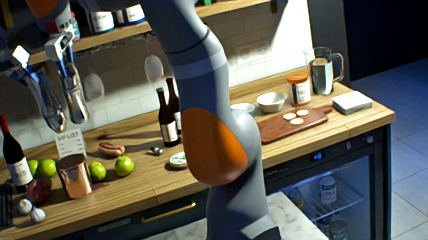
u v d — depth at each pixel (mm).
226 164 1223
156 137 2079
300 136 1859
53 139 2116
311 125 1899
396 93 4290
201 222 1656
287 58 2363
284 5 2271
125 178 1805
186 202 1736
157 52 2149
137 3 1262
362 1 4493
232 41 2245
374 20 4602
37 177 1933
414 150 3374
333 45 2427
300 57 2384
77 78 1497
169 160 1874
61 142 2003
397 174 3152
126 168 1789
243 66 2302
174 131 1955
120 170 1789
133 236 1719
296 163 1845
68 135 2005
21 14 1911
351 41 4589
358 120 1889
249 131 1279
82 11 1993
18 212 1703
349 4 4457
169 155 1911
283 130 1893
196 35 1166
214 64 1207
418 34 4835
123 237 1707
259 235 1297
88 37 1779
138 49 2117
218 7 1875
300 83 2065
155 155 1931
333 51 2437
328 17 2368
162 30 1149
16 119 2030
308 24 2342
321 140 1817
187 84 1218
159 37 1175
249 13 2228
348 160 1933
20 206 1665
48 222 1613
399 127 3720
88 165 1808
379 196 2058
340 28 2409
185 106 1236
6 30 1910
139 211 1687
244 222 1332
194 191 1709
